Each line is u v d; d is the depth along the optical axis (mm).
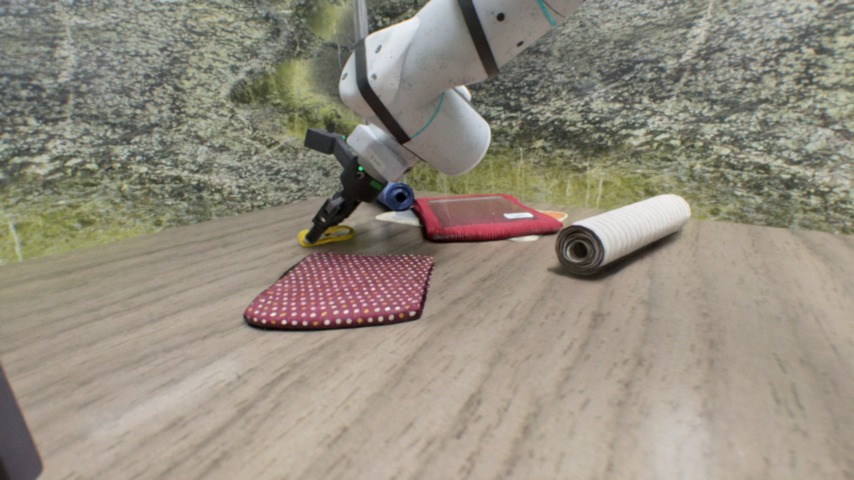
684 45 727
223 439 278
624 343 374
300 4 1026
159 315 466
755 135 698
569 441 265
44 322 460
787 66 651
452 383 327
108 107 748
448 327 415
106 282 574
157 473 252
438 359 360
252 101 966
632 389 312
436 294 494
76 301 513
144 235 822
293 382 336
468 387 321
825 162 652
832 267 529
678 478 235
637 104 798
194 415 302
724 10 681
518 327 409
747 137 705
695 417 281
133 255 693
